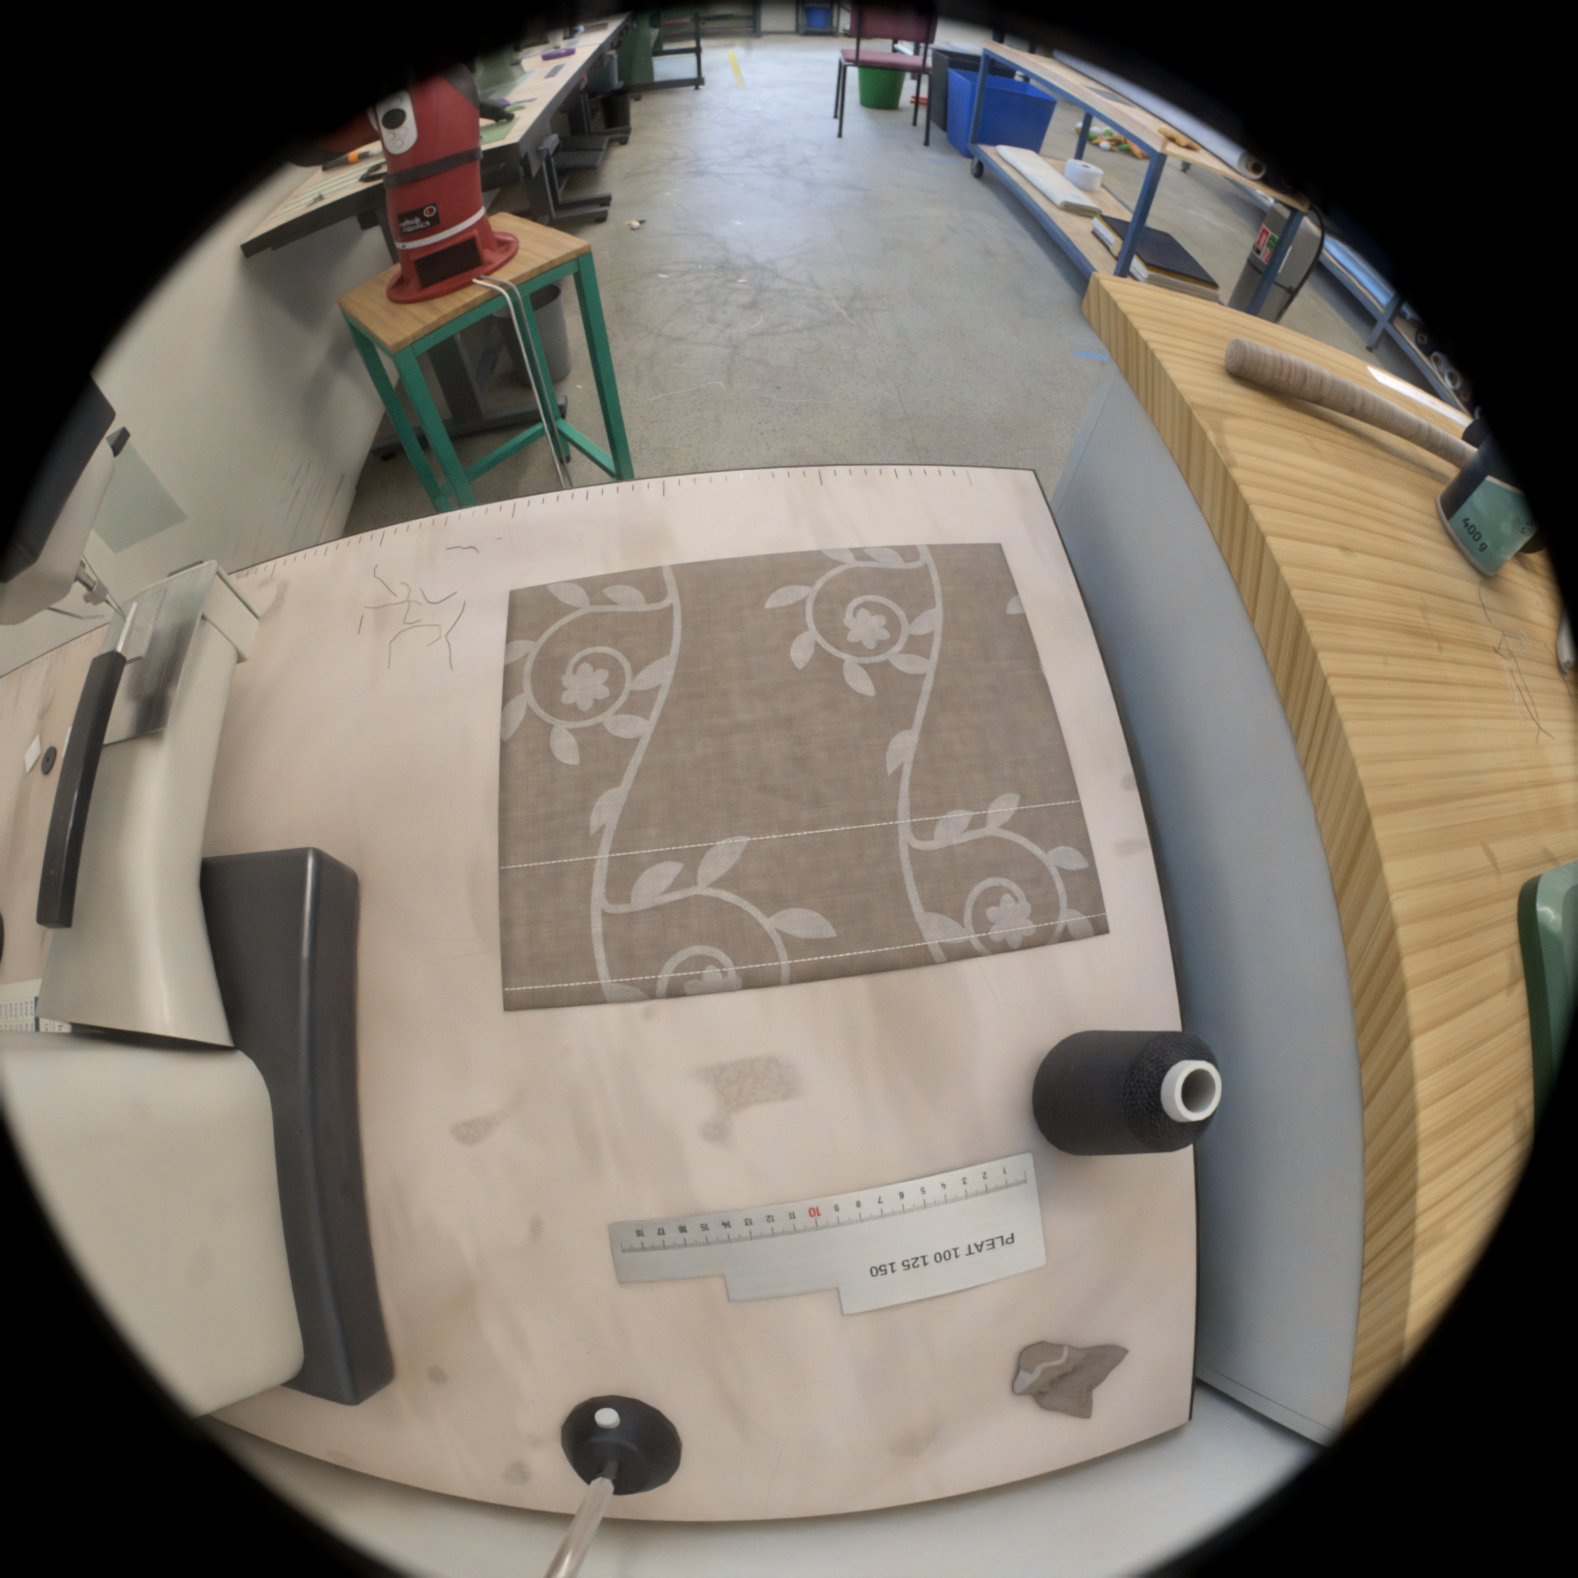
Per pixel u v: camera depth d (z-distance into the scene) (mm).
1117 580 426
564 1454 256
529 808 362
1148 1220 296
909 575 408
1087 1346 275
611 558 413
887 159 2123
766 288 1669
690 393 1498
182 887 266
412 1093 316
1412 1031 188
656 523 421
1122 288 325
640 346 1571
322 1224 251
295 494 1173
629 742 373
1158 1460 240
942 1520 240
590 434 1455
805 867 353
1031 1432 260
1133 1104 225
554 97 870
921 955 339
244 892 296
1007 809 362
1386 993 205
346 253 1130
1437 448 274
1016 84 1914
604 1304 286
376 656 394
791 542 416
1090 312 352
